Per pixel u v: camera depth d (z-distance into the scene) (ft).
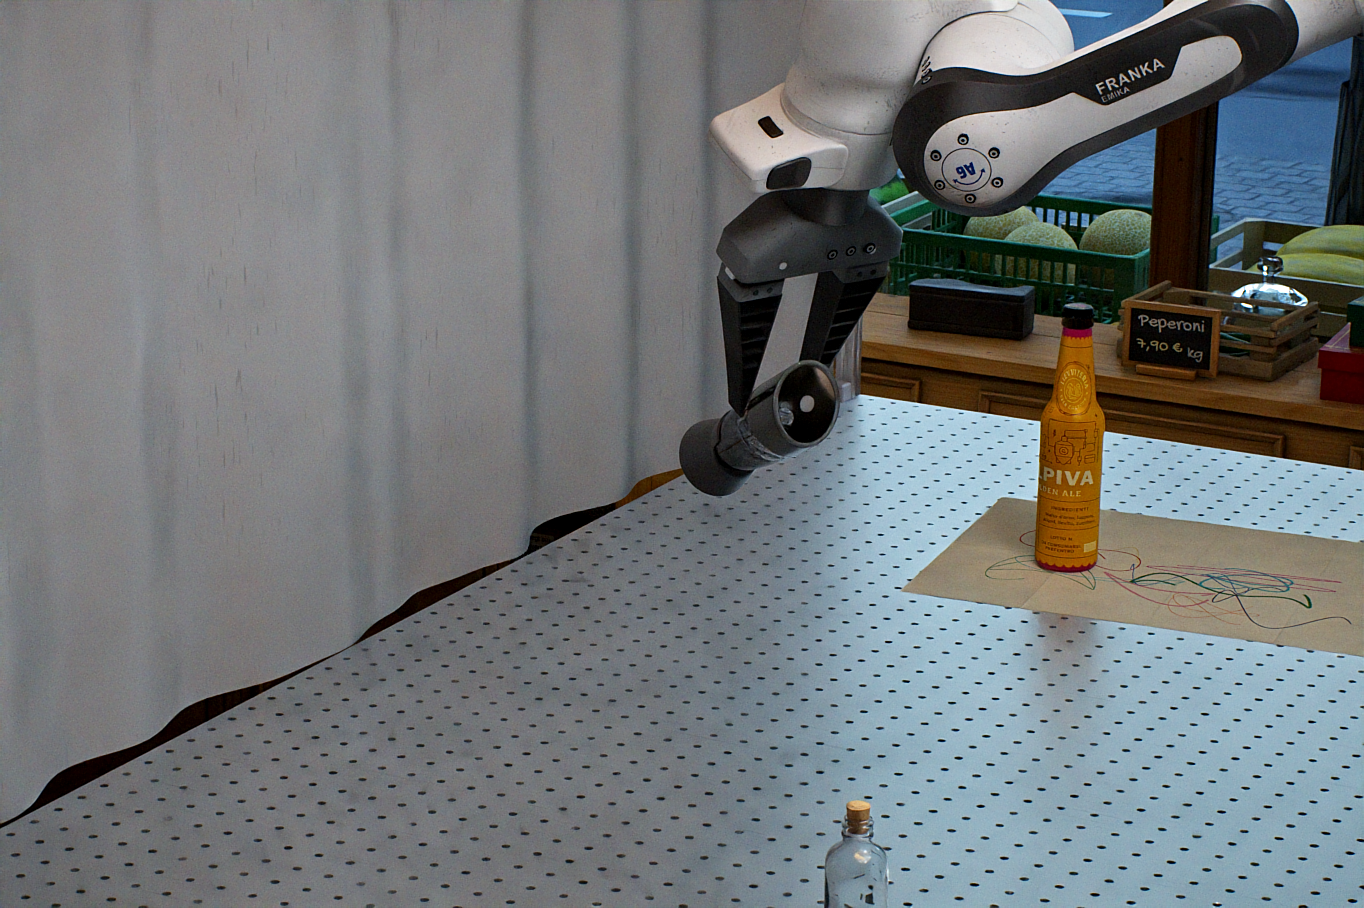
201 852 7.116
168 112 7.539
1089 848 7.205
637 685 8.160
